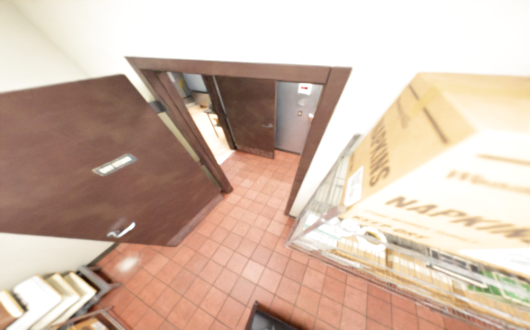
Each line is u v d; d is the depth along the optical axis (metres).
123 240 1.131
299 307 1.377
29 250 1.165
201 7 0.454
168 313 1.359
